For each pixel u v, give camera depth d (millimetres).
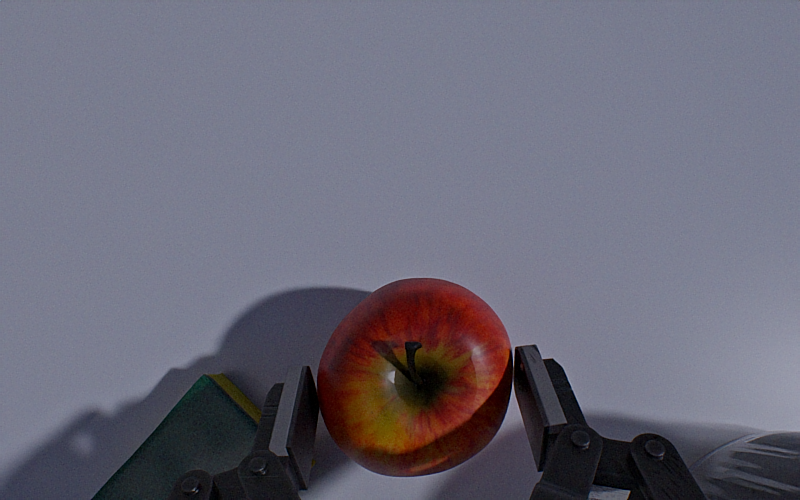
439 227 218
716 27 244
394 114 233
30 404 202
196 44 248
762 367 198
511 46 242
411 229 218
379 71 240
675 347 202
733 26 244
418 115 233
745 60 239
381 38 245
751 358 199
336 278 214
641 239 214
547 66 239
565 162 225
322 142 231
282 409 142
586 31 244
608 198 220
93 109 241
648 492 101
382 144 229
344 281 213
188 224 222
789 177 221
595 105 232
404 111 234
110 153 233
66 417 201
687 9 248
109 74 246
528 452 193
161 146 233
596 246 214
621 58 240
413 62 241
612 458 115
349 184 225
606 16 247
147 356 207
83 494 192
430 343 142
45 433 199
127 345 209
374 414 139
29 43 254
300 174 227
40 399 203
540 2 250
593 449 113
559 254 214
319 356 206
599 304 208
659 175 222
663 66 238
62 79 247
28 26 258
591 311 207
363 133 231
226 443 175
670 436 192
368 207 222
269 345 207
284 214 222
